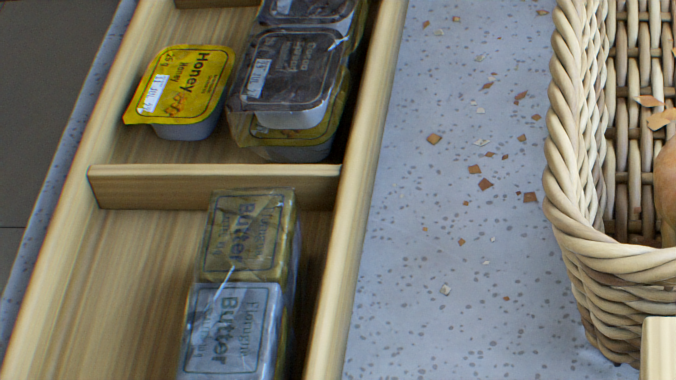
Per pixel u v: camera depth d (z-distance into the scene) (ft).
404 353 1.456
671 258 1.203
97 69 1.780
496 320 1.490
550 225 1.588
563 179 1.263
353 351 1.456
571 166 1.284
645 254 1.200
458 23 1.845
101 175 1.514
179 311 1.463
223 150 1.640
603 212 1.564
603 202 1.567
